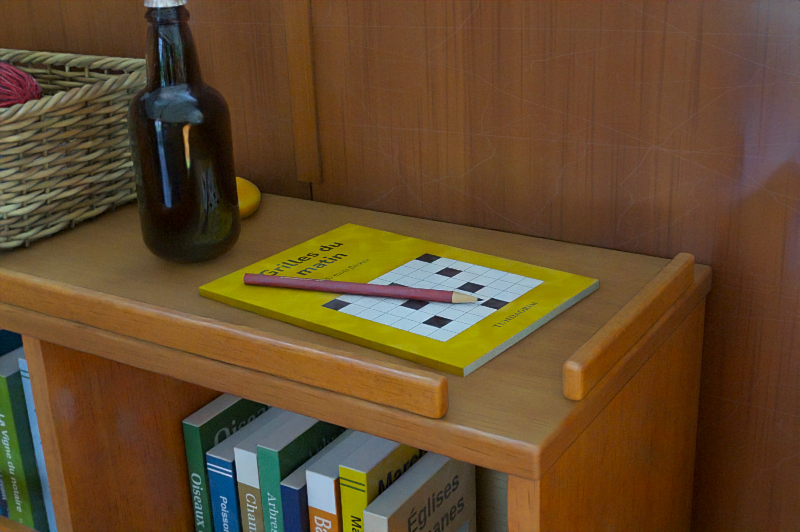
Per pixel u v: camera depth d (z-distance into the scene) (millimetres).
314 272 726
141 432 817
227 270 752
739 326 735
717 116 696
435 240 793
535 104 762
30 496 969
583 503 596
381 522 760
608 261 741
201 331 616
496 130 785
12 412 937
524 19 745
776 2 654
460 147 806
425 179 832
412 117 820
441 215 835
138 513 828
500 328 632
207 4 889
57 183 815
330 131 865
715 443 774
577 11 723
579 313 662
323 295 689
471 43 773
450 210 829
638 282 704
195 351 625
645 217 746
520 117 771
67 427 753
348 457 786
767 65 669
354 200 875
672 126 714
